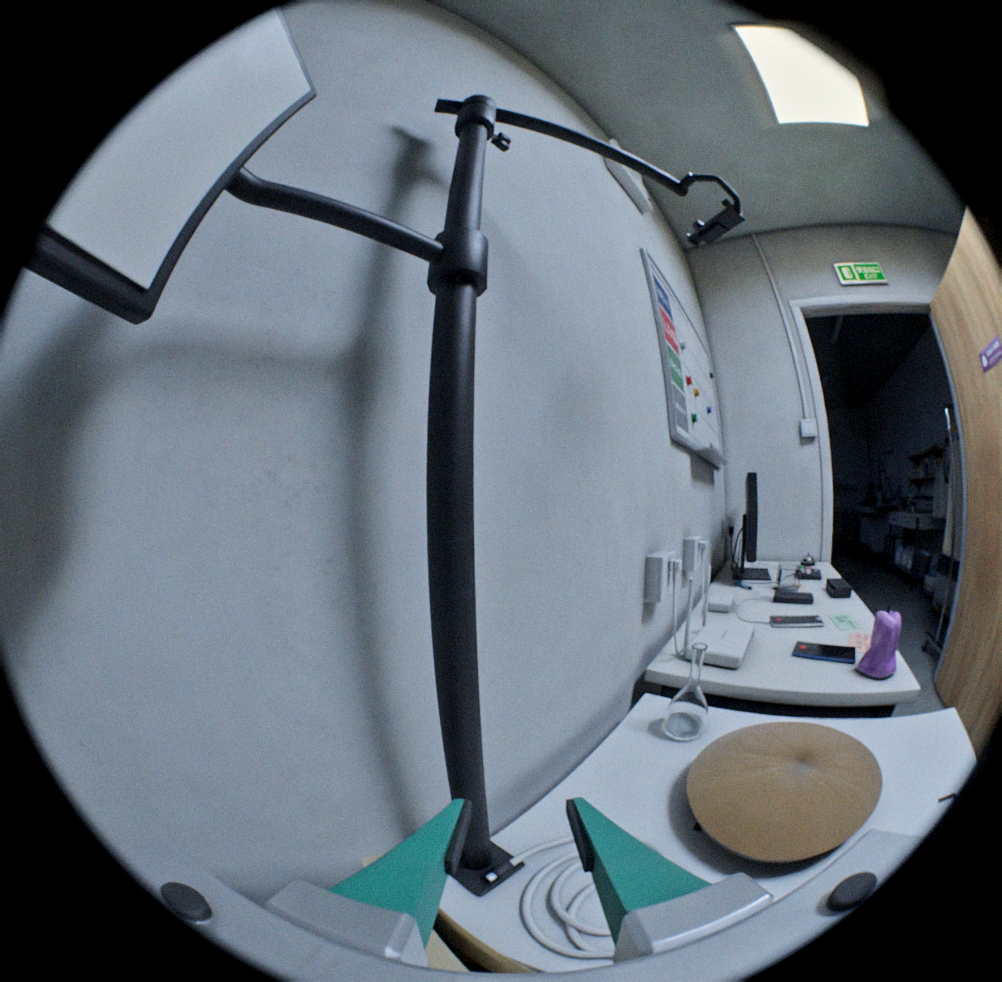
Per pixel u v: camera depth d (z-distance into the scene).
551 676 0.356
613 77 0.485
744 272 1.329
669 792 0.254
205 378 0.127
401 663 0.219
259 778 0.120
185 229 0.056
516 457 0.319
